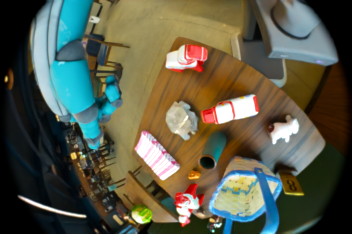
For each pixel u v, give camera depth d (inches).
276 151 7.71
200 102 11.64
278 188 4.82
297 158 6.11
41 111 61.47
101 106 3.23
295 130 5.71
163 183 19.42
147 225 73.43
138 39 52.20
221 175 11.97
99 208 171.72
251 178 9.44
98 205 176.84
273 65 17.41
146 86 55.99
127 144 84.17
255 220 10.71
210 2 25.78
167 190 19.42
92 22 92.14
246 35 17.01
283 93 6.49
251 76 8.01
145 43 49.88
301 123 5.69
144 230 67.06
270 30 5.86
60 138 229.57
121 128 83.84
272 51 7.01
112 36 69.69
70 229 39.83
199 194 14.80
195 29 33.93
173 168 15.53
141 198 30.56
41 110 61.27
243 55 21.27
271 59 17.23
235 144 10.35
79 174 210.28
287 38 4.99
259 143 8.78
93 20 81.81
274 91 7.02
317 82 13.17
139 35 51.08
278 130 6.38
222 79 9.71
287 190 4.66
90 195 185.04
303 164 5.56
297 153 6.13
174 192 18.29
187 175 15.20
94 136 2.54
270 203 2.88
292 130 5.80
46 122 144.66
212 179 12.85
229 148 10.82
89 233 75.53
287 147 6.89
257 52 18.85
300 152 5.88
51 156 117.58
